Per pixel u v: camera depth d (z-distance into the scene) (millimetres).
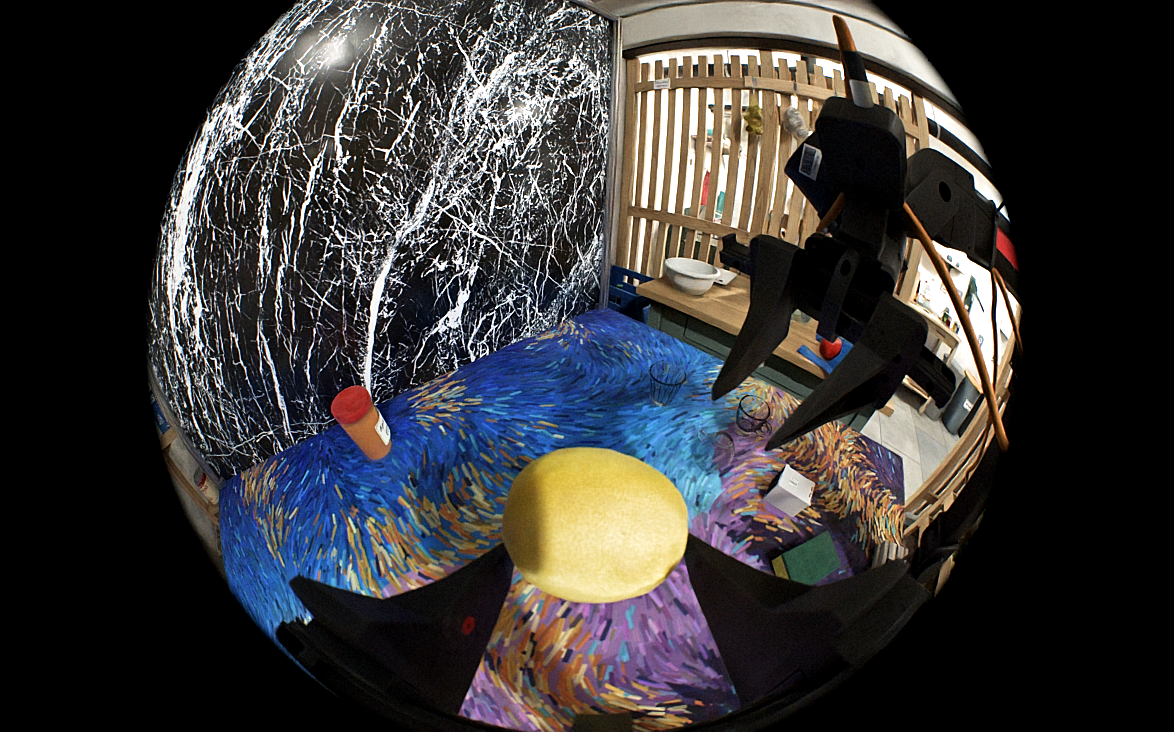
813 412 72
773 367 682
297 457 282
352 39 117
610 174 649
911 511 453
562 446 420
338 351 356
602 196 681
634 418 477
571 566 55
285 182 182
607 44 440
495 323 606
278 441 267
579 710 72
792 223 887
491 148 424
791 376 643
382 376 441
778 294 106
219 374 145
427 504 300
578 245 695
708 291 916
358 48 140
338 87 165
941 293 929
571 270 714
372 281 371
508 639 157
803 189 136
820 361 551
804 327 721
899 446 928
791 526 260
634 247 1570
